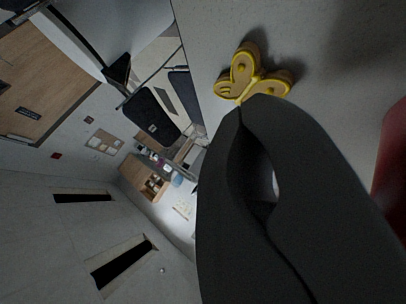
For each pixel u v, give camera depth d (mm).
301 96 94
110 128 2765
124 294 1218
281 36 70
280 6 60
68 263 1166
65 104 1896
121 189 3500
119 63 525
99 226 1841
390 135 59
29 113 1606
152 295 1374
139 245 2021
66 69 1718
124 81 551
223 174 54
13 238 1062
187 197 2978
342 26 54
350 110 81
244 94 114
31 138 1733
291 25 64
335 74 70
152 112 691
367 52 56
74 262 1206
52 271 1035
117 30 450
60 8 329
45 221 1387
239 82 108
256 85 101
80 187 2403
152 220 2939
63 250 1241
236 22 77
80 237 1491
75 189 2287
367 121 80
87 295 1037
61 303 898
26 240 1112
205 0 75
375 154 96
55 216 1524
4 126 1470
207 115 216
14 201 1355
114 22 430
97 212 2086
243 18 73
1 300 742
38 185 1777
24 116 1580
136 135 3443
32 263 998
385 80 60
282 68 85
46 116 1769
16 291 812
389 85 60
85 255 1336
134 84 1948
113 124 2783
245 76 100
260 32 74
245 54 83
